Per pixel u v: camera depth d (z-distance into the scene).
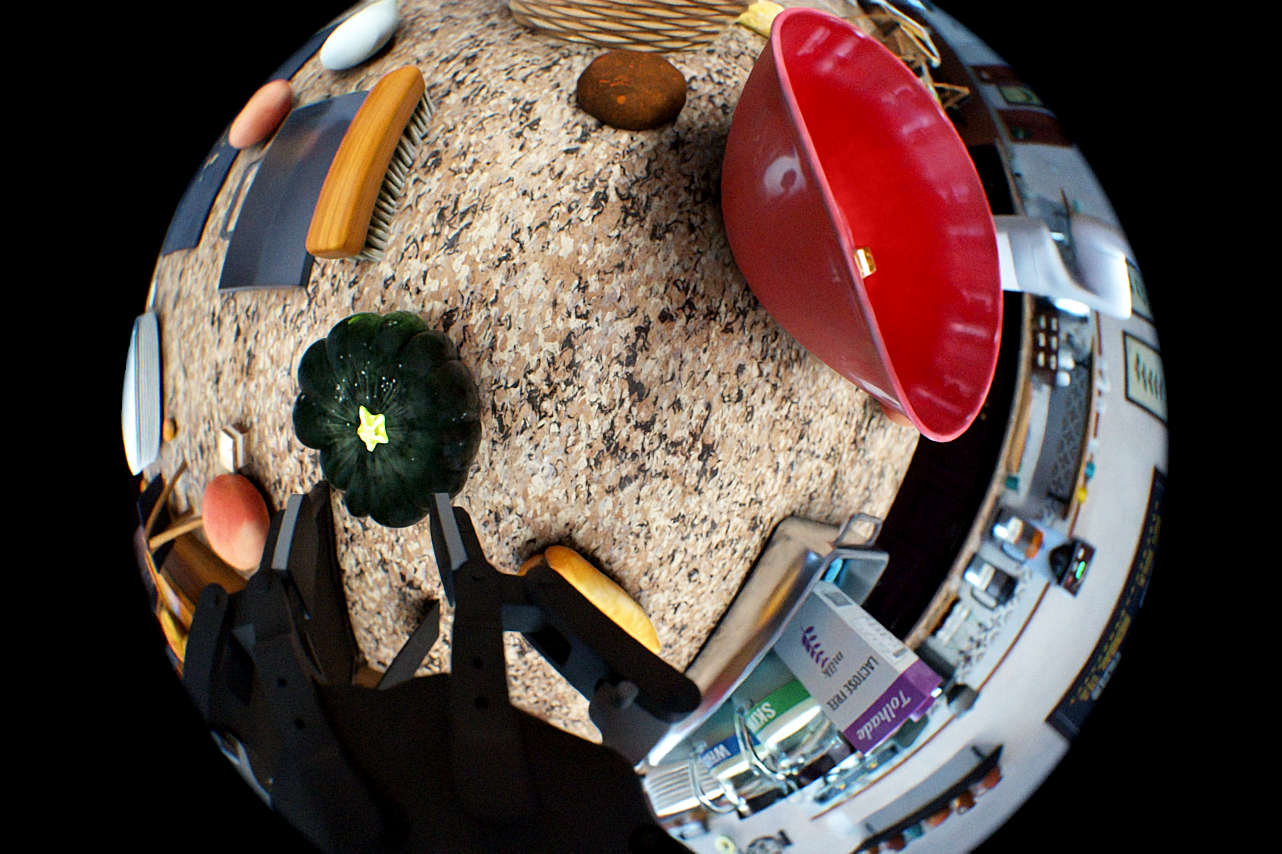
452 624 0.054
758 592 0.298
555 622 0.074
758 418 0.263
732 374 0.243
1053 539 0.605
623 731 0.053
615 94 0.123
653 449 0.241
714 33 0.111
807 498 0.315
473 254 0.163
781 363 0.255
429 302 0.163
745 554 0.309
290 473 0.149
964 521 0.955
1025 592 0.742
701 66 0.146
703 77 0.151
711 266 0.212
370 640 0.208
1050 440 0.799
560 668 0.076
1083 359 0.505
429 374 0.134
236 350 0.099
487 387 0.192
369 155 0.076
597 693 0.062
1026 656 0.535
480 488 0.209
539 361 0.198
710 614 0.324
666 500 0.258
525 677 0.277
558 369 0.203
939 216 0.155
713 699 0.287
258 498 0.123
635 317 0.208
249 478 0.129
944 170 0.117
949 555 0.996
